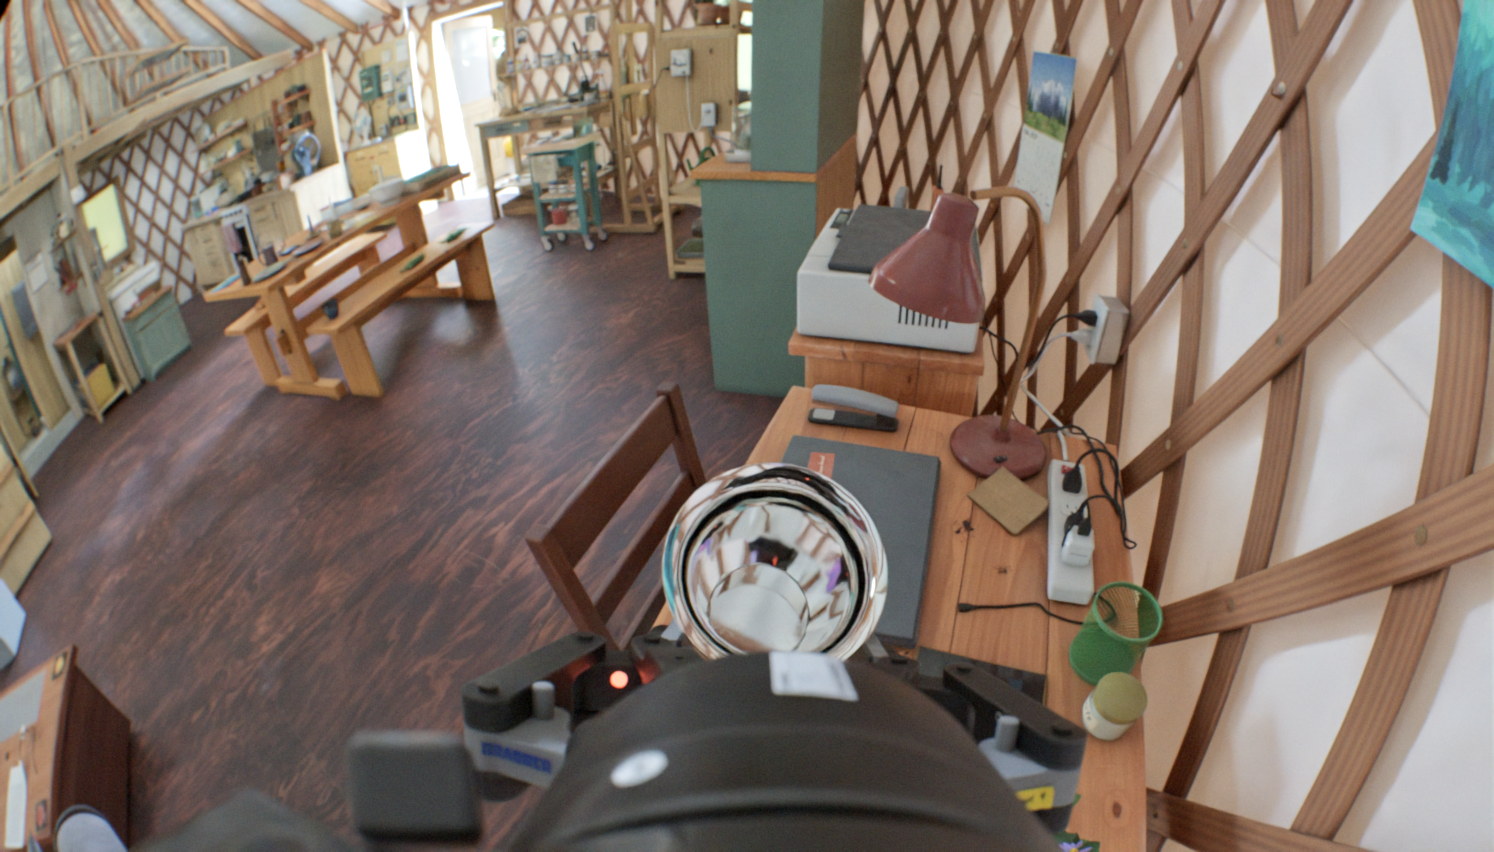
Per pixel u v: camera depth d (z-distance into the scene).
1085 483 0.872
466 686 0.102
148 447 1.843
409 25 3.820
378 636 1.378
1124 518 0.859
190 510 1.577
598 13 3.853
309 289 2.508
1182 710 0.734
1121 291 1.053
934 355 1.095
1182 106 0.767
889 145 2.581
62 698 0.452
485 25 4.612
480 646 1.424
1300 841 0.365
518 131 3.890
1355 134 0.432
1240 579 0.598
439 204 5.053
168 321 2.435
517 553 1.696
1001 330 1.813
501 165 5.759
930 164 2.193
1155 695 0.832
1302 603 0.470
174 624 1.158
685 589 0.189
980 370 1.088
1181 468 0.817
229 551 1.474
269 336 2.840
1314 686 0.462
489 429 2.159
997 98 1.606
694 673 0.077
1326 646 0.458
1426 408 0.365
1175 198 0.874
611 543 1.767
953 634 0.697
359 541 1.637
